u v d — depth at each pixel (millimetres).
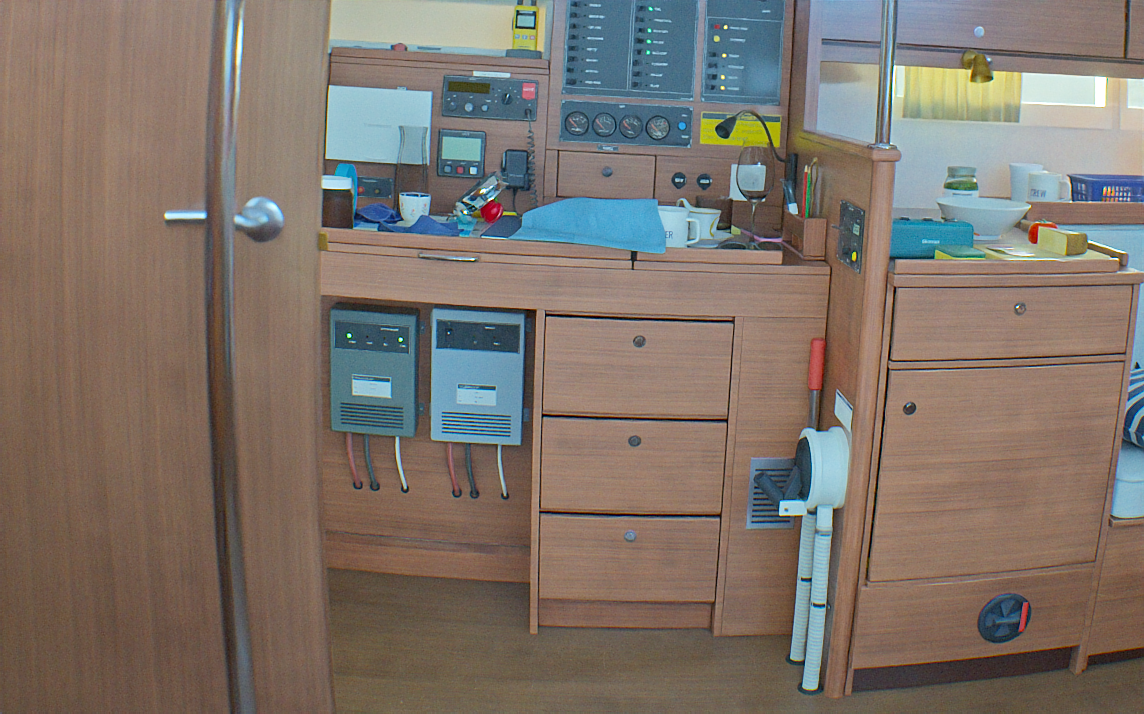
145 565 1069
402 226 2208
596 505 2025
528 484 2304
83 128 1074
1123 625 1869
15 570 1047
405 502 2269
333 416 2175
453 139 2457
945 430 1824
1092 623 1861
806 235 2146
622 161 2523
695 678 1872
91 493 1063
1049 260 1840
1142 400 2023
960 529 1826
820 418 2081
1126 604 1870
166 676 1068
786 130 2571
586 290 2031
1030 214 2421
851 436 1841
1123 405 1870
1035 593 1845
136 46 1083
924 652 1817
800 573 1955
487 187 2290
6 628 1044
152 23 1086
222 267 972
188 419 1082
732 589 2058
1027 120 2840
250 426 1091
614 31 2522
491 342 2214
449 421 2200
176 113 1088
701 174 2540
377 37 2656
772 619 2067
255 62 1101
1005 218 2199
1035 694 1796
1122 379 1872
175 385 1081
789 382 2078
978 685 1842
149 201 1082
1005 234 2337
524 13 2565
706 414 2055
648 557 2036
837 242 2063
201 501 1081
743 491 2064
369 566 2201
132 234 1079
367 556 2201
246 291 1094
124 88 1081
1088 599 1861
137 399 1075
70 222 1069
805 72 2430
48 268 1064
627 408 2037
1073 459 1855
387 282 1985
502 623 2038
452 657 1871
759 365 2071
